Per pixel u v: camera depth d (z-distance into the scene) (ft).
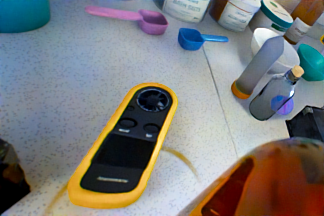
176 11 1.005
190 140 0.657
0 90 0.465
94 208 0.423
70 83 0.560
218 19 1.259
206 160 0.645
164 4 0.985
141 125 0.539
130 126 0.525
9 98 0.465
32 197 0.390
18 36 0.560
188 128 0.681
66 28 0.659
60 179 0.428
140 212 0.469
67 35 0.646
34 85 0.509
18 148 0.422
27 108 0.472
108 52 0.692
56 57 0.583
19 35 0.564
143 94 0.624
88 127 0.518
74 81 0.569
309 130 0.874
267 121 0.943
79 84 0.572
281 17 1.411
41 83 0.520
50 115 0.488
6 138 0.421
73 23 0.686
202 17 1.218
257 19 1.440
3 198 0.357
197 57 0.949
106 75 0.635
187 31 0.948
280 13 1.464
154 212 0.484
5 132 0.426
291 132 0.965
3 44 0.527
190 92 0.787
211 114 0.777
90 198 0.391
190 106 0.744
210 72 0.936
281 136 0.932
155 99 0.613
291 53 1.338
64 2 0.719
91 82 0.594
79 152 0.475
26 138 0.438
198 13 1.067
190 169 0.598
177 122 0.672
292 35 1.746
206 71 0.922
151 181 0.521
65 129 0.488
